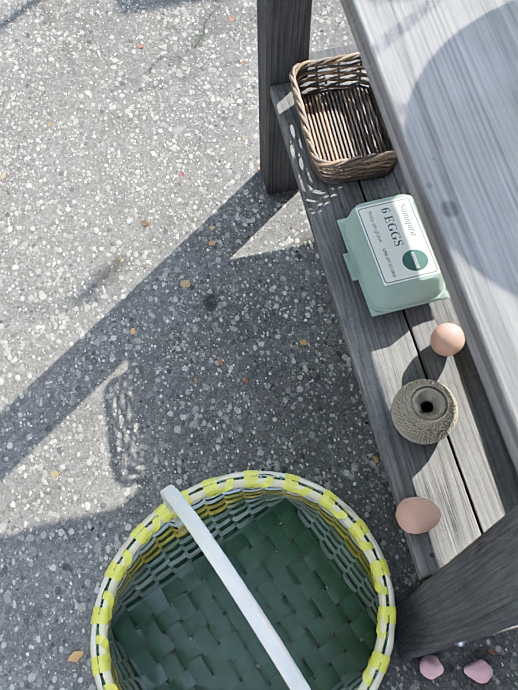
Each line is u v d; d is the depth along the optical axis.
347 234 1.105
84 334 1.415
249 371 1.381
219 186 1.547
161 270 1.469
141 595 1.216
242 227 1.507
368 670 0.941
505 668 1.179
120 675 1.095
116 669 1.103
